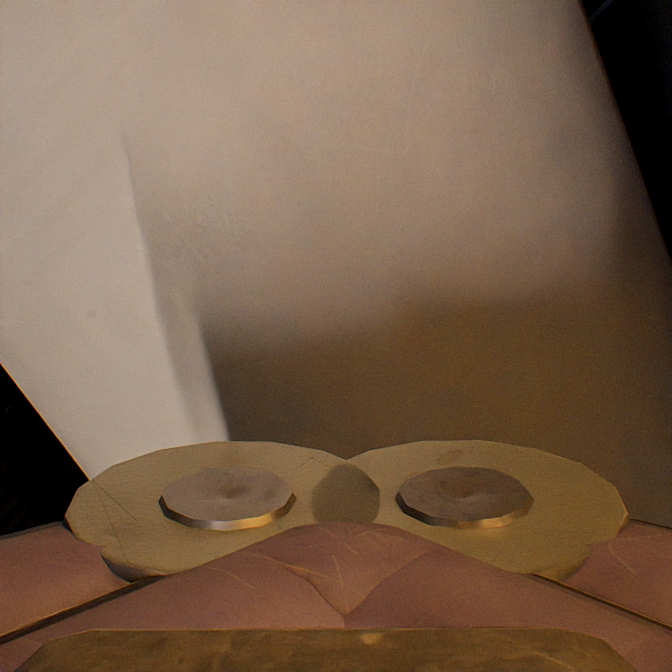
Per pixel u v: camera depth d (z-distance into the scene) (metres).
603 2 0.506
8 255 0.194
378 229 0.192
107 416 0.216
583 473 0.099
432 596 0.081
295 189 0.185
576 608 0.081
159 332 0.197
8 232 0.191
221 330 0.197
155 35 0.169
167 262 0.189
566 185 0.212
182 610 0.080
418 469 0.100
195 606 0.080
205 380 0.203
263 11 0.171
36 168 0.181
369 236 0.192
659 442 0.244
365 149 0.186
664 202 0.423
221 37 0.171
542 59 0.204
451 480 0.097
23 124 0.176
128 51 0.170
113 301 0.195
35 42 0.168
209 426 0.210
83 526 0.092
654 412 0.242
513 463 0.101
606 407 0.231
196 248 0.188
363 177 0.188
